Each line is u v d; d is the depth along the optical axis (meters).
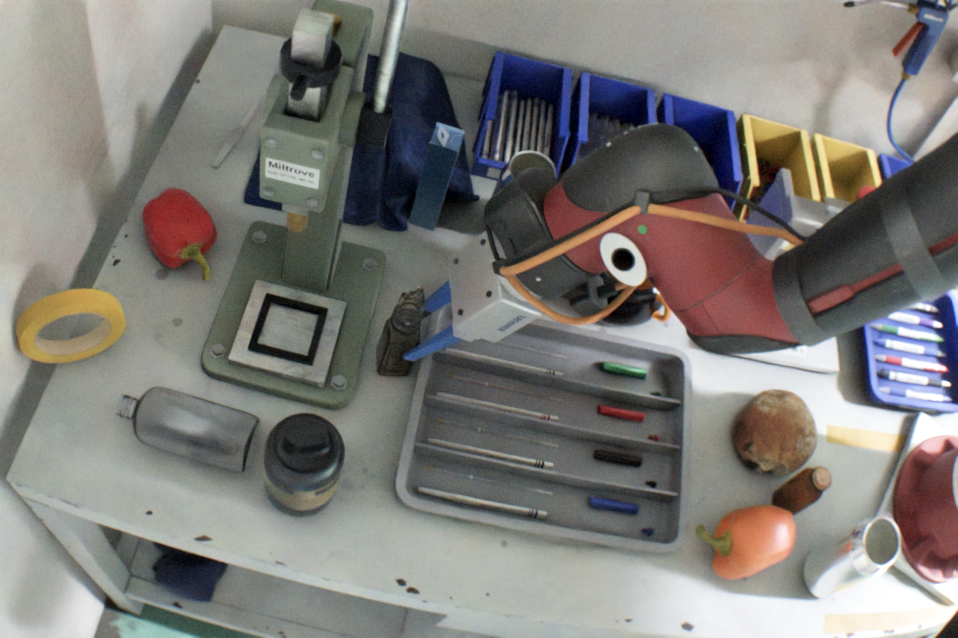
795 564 0.733
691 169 0.591
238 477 0.771
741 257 0.584
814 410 0.858
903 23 0.935
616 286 0.742
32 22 0.677
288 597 1.189
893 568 0.720
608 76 1.137
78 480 0.749
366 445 0.805
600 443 0.819
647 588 0.719
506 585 0.719
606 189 0.611
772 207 0.826
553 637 0.780
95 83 0.850
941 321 0.946
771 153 1.101
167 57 1.068
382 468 0.790
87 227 0.922
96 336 0.829
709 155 1.091
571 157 1.022
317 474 0.661
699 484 0.796
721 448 0.824
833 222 0.517
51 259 0.837
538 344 0.892
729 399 0.865
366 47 0.689
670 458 0.807
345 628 1.163
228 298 0.881
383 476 0.785
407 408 0.835
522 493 0.778
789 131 1.064
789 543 0.687
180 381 0.831
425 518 0.759
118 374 0.828
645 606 0.707
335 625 1.165
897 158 1.044
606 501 0.766
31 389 0.847
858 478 0.799
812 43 1.004
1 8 0.619
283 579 1.208
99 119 0.885
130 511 0.736
